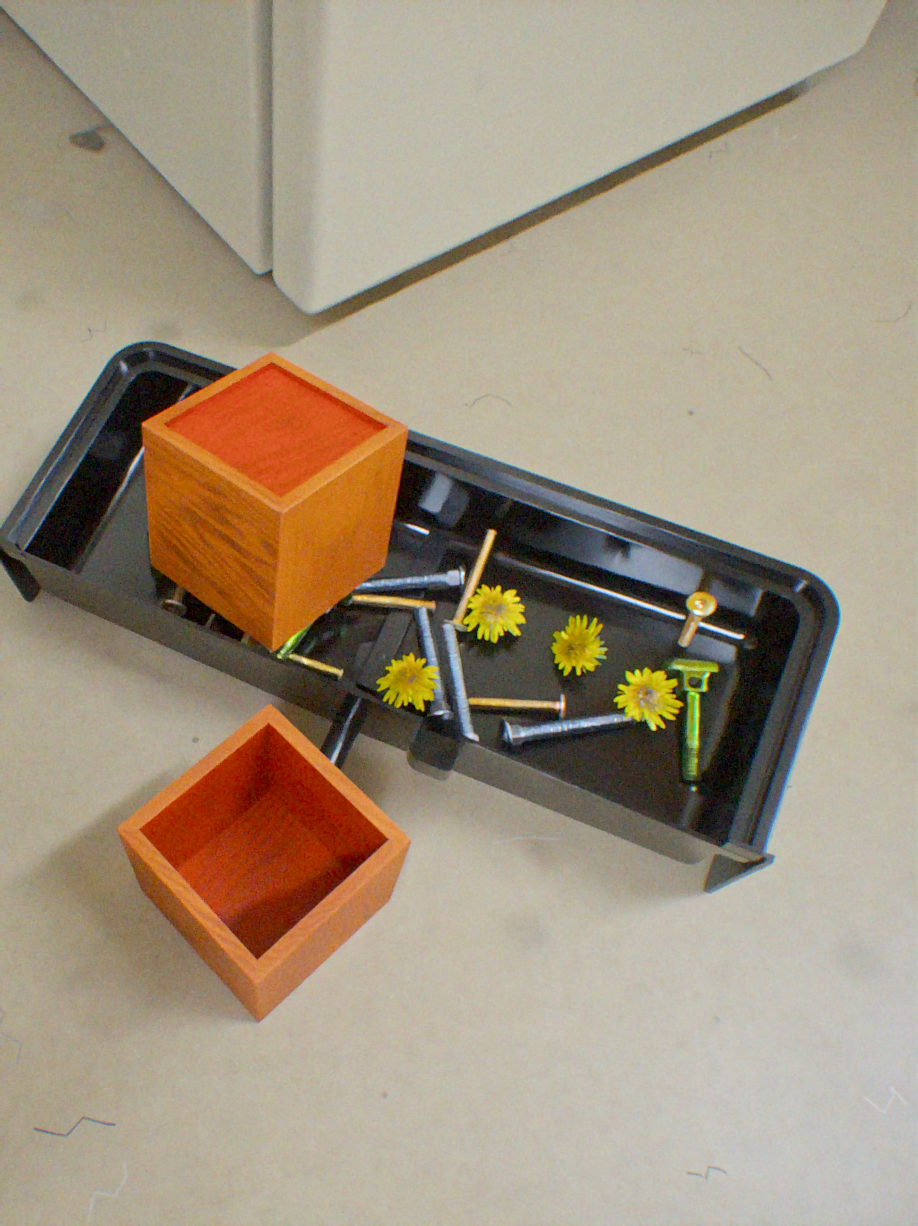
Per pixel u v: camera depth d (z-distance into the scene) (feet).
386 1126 1.703
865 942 1.839
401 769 2.007
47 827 1.957
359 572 1.959
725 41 2.473
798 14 2.555
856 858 1.913
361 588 2.076
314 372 2.506
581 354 2.526
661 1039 1.764
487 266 2.678
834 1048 1.754
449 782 1.993
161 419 1.760
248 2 1.940
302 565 1.767
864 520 2.280
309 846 1.901
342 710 1.921
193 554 1.874
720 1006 1.789
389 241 2.340
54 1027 1.783
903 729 2.037
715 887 1.819
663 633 1.998
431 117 2.119
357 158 2.090
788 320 2.575
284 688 1.963
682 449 2.381
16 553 1.946
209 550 1.827
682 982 1.809
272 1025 1.781
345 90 1.940
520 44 2.103
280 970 1.547
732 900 1.877
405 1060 1.752
